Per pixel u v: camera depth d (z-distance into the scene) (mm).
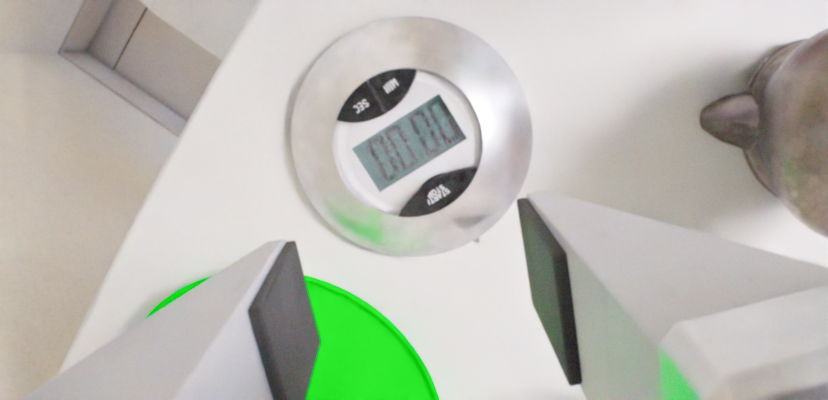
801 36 264
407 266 289
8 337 405
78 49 978
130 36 1003
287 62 276
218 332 80
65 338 444
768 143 225
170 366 71
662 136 274
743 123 251
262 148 283
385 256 289
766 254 71
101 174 700
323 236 288
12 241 496
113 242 598
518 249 286
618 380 72
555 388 297
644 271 74
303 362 110
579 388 296
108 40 1004
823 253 280
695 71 269
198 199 288
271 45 275
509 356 295
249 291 95
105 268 553
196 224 290
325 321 286
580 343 93
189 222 290
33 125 692
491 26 270
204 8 548
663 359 50
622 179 278
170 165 286
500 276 288
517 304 290
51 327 443
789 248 280
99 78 941
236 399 80
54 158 660
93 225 600
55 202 590
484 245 286
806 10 262
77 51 979
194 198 288
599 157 277
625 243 84
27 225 529
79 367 75
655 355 56
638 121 274
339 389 288
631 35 268
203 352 74
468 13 269
